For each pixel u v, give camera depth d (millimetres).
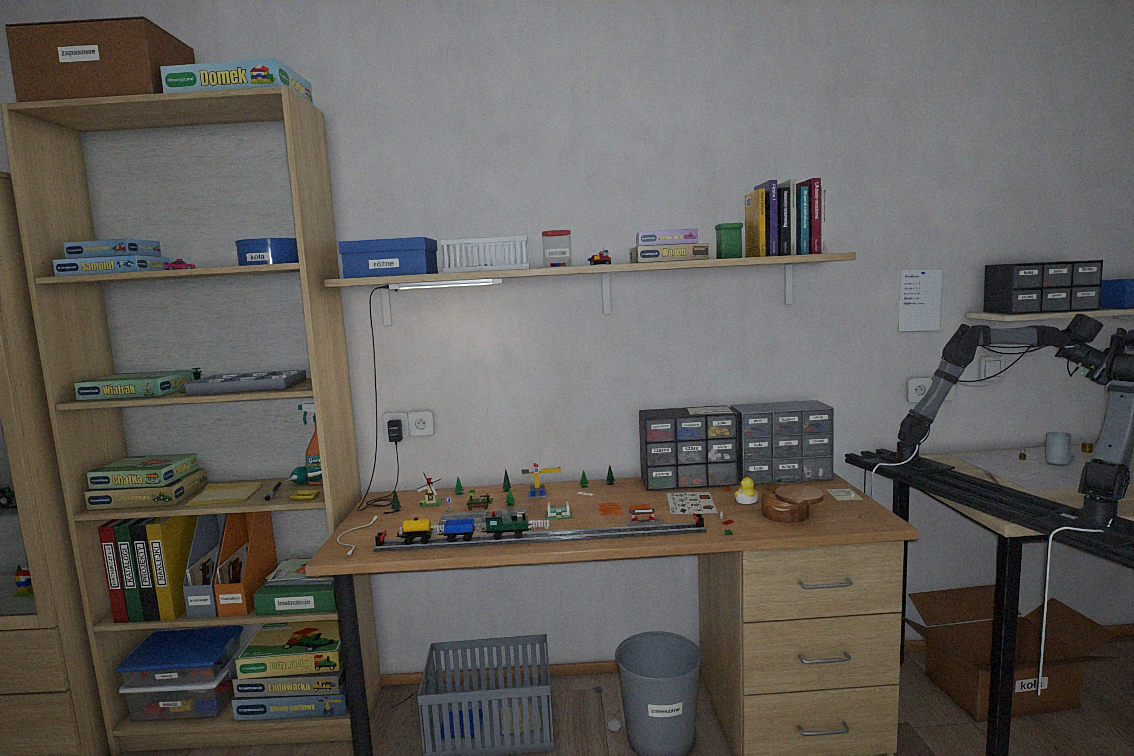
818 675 1797
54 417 1912
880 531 1713
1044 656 2193
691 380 2268
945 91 2148
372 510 2086
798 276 2225
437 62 2097
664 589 2378
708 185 2174
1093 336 1922
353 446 2217
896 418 2306
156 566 2000
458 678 2279
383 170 2141
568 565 2355
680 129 2145
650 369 2259
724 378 2270
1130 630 2435
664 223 2188
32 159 1869
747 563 1744
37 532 1864
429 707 2121
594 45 2101
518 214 2172
